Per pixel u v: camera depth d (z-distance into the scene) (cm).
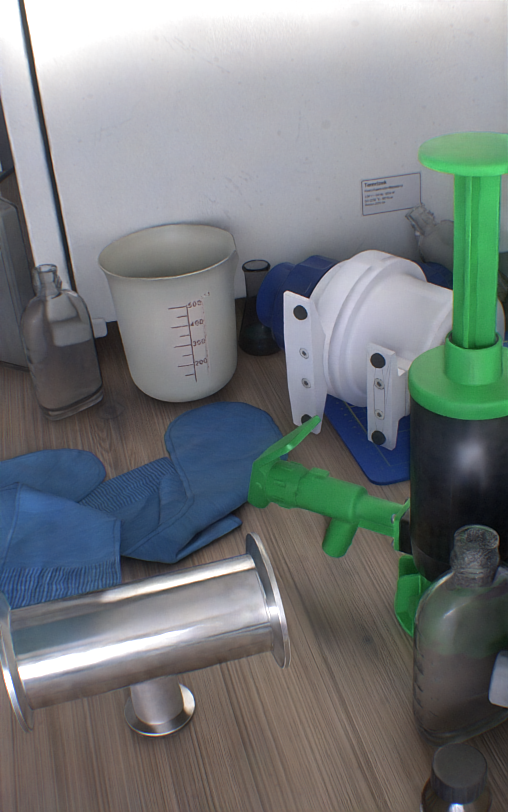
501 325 74.2
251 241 86.9
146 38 75.6
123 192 81.6
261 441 75.4
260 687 54.3
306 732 51.3
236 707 53.2
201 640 47.9
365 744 50.3
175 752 50.7
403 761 49.1
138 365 79.5
